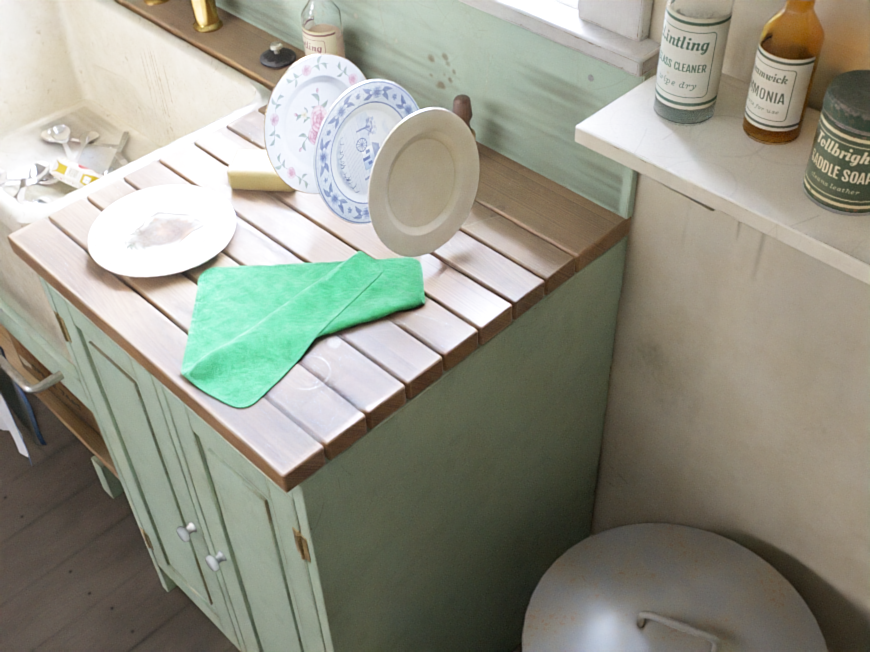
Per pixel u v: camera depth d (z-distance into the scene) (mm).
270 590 1466
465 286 1311
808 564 1526
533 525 1697
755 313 1338
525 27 1297
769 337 1342
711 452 1553
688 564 1441
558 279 1338
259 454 1123
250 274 1335
